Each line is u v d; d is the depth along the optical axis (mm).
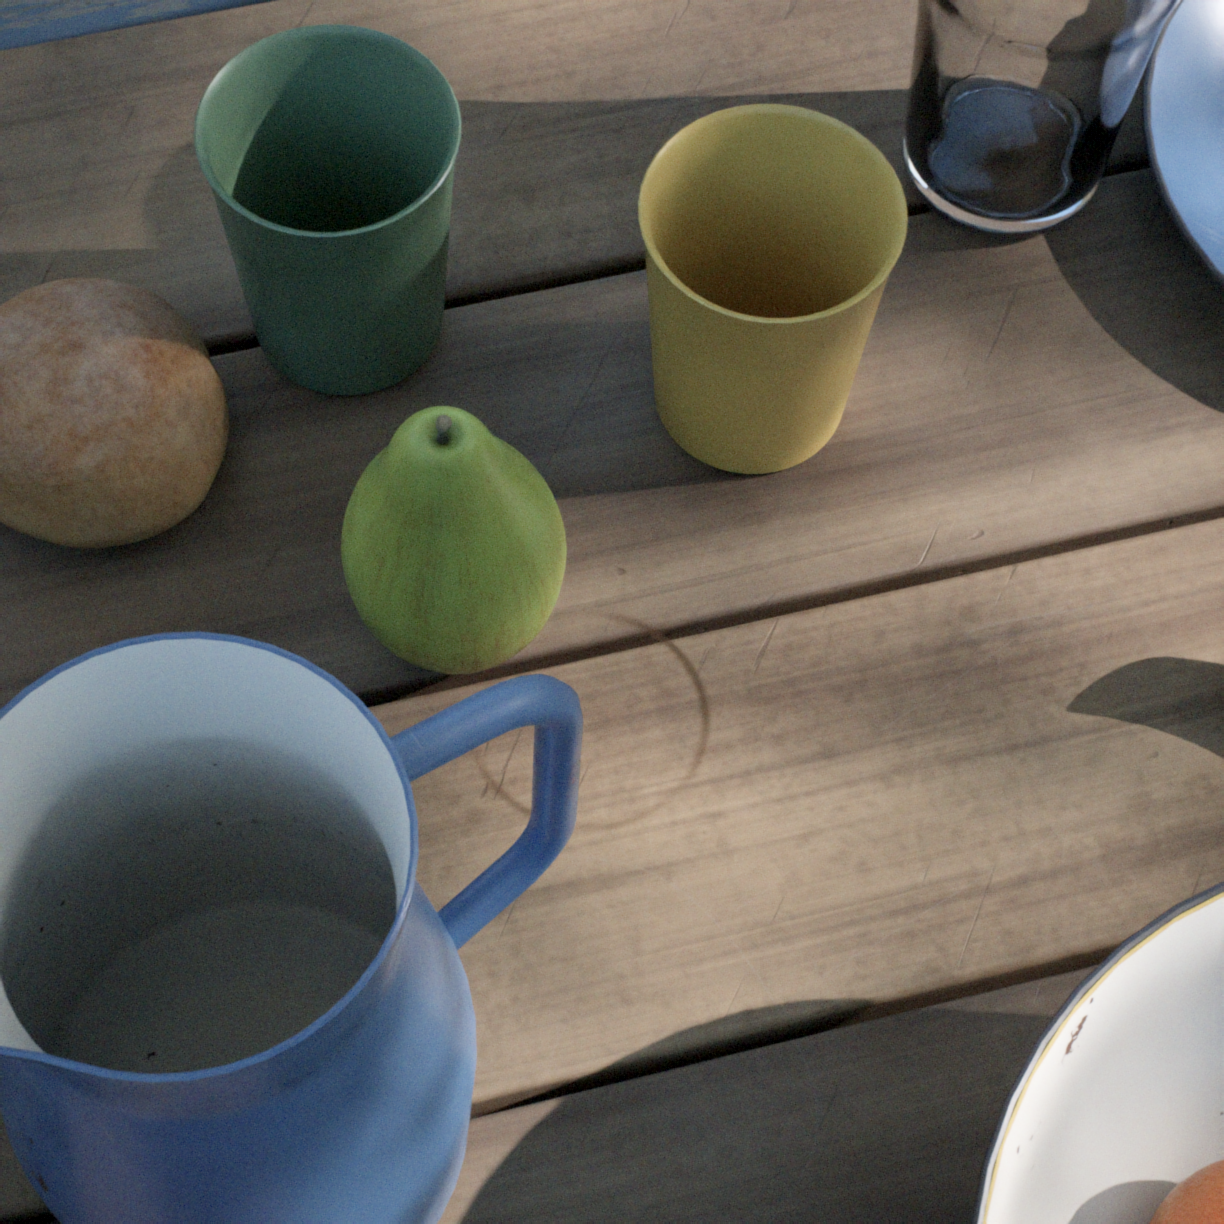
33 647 807
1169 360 868
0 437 786
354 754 596
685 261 830
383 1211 650
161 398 795
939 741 801
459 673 790
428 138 814
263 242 774
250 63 793
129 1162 599
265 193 839
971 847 785
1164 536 836
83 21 1311
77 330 795
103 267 874
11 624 811
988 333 871
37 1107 606
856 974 765
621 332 867
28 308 803
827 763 796
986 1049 755
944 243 887
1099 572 830
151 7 1316
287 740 613
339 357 828
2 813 592
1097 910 776
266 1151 596
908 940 770
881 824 787
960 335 870
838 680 809
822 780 793
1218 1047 728
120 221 882
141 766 632
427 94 798
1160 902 778
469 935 704
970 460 848
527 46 922
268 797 672
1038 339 870
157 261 875
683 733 800
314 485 837
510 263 879
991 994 763
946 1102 748
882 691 808
